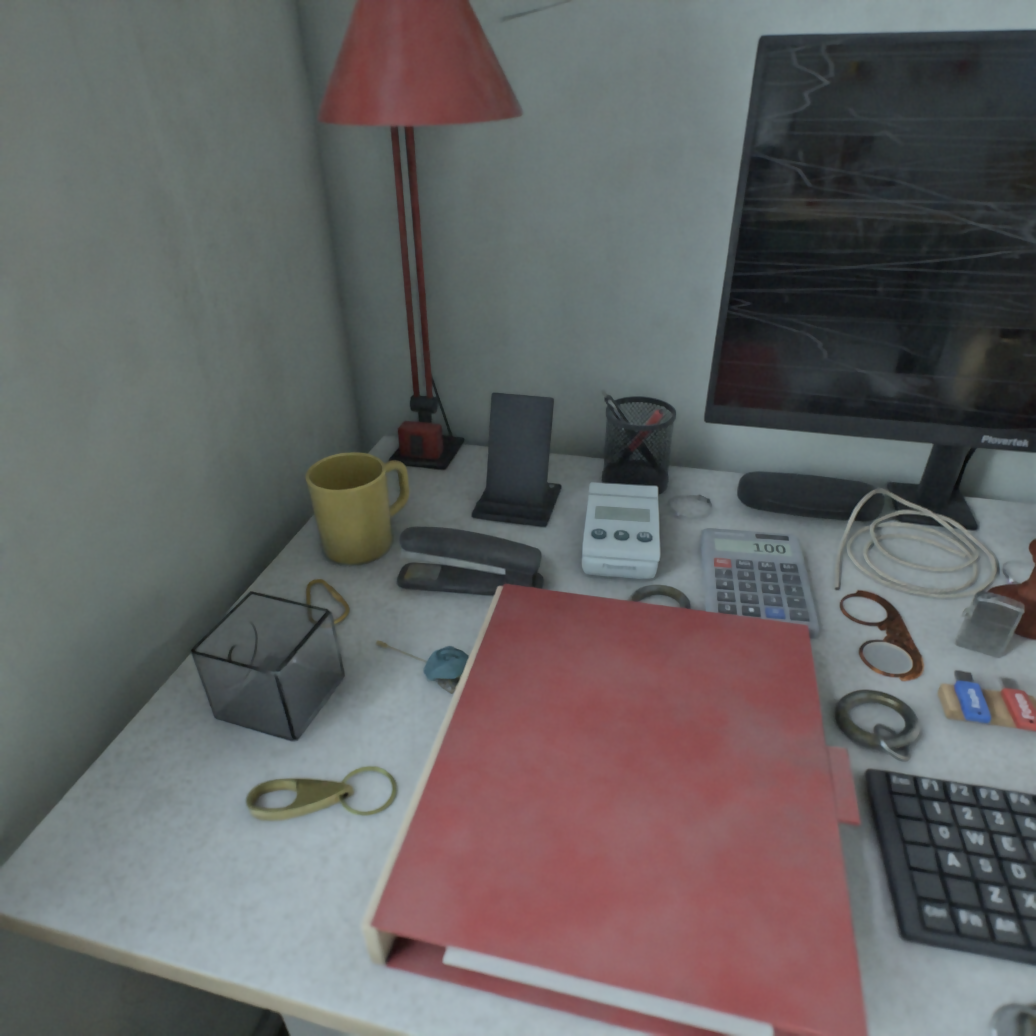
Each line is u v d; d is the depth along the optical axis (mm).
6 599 524
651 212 803
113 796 533
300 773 547
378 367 997
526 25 737
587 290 868
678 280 835
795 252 620
